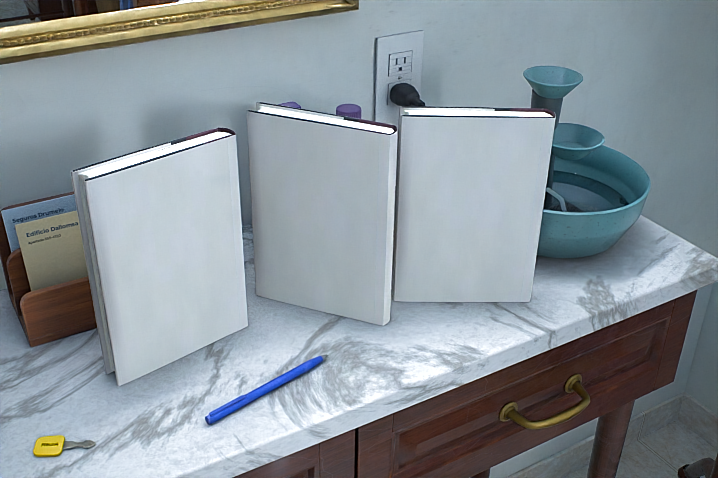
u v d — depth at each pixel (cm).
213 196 79.1
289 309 91.7
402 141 83.6
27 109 88.4
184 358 84.2
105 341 80.1
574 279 97.6
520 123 82.8
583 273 98.7
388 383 81.4
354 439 82.8
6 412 77.0
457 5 111.0
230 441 74.4
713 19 139.1
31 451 72.9
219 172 78.4
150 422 76.3
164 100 95.9
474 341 87.3
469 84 118.2
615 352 101.2
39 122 89.7
